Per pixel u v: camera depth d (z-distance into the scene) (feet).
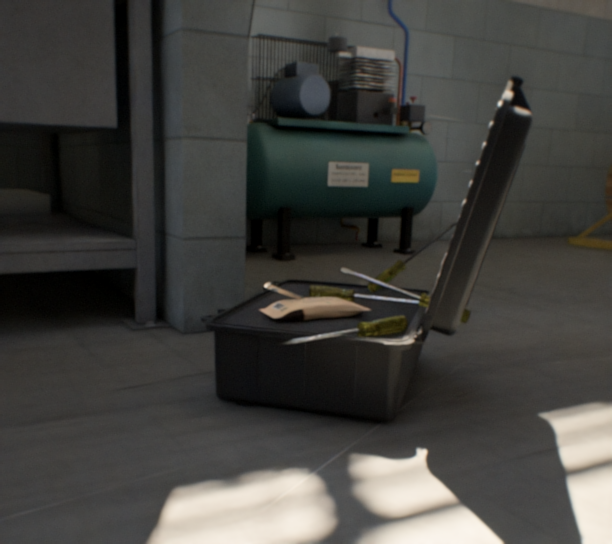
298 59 10.139
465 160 12.069
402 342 3.109
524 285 7.524
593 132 13.448
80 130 5.394
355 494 2.567
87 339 4.697
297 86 8.714
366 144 9.339
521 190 12.870
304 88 8.717
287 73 9.081
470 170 12.173
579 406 3.620
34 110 4.559
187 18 4.431
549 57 12.474
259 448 2.961
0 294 6.175
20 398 3.496
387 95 9.519
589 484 2.707
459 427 3.272
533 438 3.162
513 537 2.295
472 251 2.940
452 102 11.656
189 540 2.219
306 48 10.161
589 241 11.848
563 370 4.281
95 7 4.598
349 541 2.241
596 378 4.132
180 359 4.279
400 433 3.176
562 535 2.317
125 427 3.153
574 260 9.884
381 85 9.534
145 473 2.690
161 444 2.973
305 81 8.703
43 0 4.441
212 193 4.776
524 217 13.062
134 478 2.645
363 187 9.325
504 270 8.650
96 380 3.820
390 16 10.501
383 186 9.470
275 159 8.607
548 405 3.622
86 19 4.588
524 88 12.352
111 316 5.421
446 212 12.123
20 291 6.344
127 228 6.028
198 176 4.700
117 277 6.498
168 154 4.871
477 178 2.832
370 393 3.227
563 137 13.088
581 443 3.120
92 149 6.977
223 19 4.544
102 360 4.209
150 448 2.928
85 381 3.797
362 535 2.280
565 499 2.575
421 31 11.049
